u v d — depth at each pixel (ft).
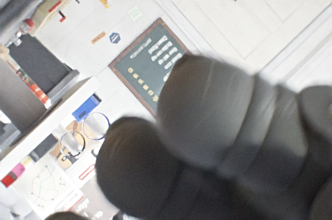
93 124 6.495
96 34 19.899
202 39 20.298
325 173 0.376
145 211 0.419
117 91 19.969
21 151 5.887
